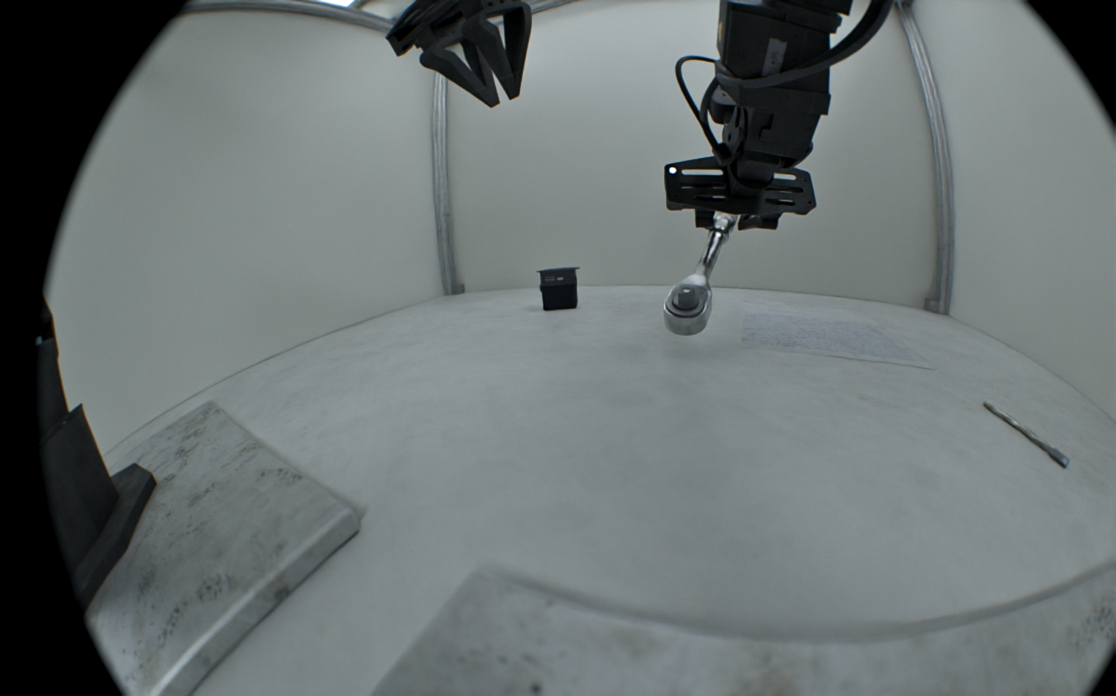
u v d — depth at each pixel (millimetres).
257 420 217
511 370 289
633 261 774
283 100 323
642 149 663
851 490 125
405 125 660
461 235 887
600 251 789
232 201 318
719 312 470
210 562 65
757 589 91
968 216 389
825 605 79
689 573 101
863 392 211
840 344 317
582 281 832
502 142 745
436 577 100
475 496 141
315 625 71
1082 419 107
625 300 590
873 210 545
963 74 210
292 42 251
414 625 81
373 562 102
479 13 121
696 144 623
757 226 337
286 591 77
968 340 343
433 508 133
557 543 117
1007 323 322
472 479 152
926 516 99
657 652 66
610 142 676
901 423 167
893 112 423
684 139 626
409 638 76
